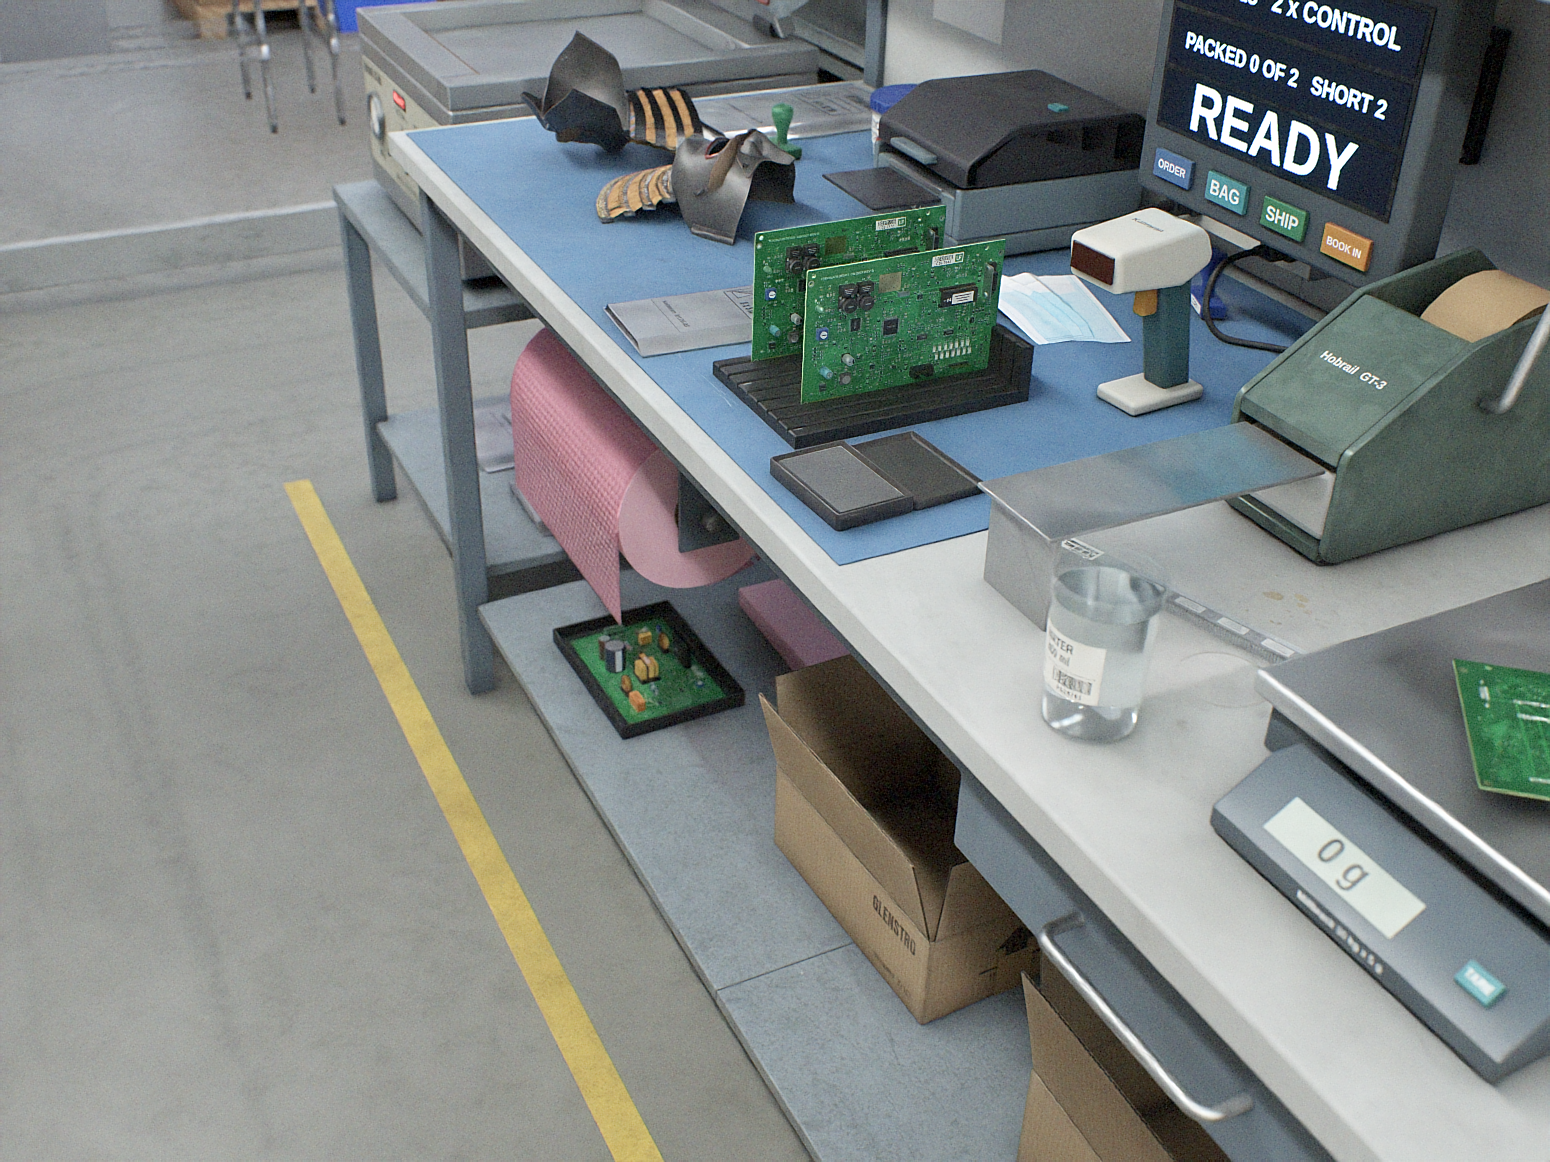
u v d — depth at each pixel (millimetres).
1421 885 856
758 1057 1737
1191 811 976
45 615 2739
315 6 6265
